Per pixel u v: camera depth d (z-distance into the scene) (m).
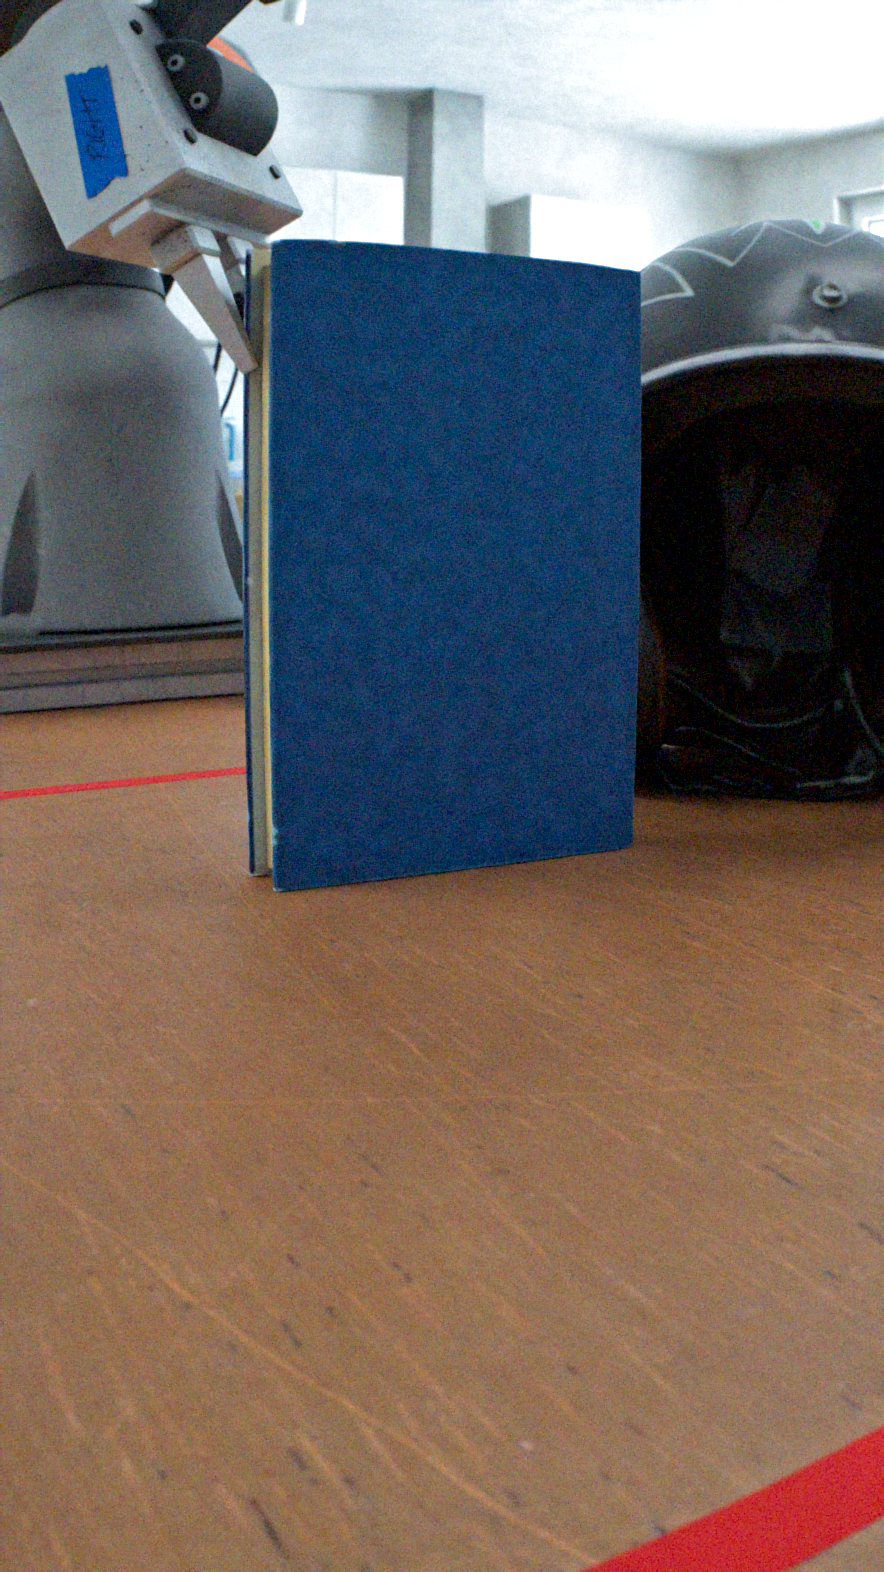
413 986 0.375
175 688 0.893
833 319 0.494
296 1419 0.187
